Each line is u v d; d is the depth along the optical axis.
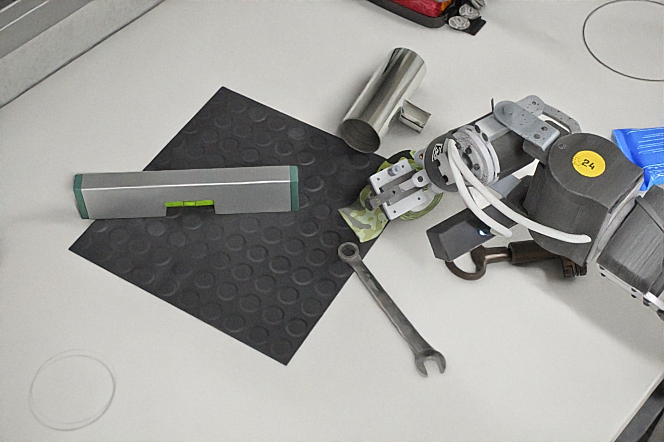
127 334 0.991
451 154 0.867
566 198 0.810
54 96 1.193
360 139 1.146
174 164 1.125
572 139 0.830
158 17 1.281
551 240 0.861
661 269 0.792
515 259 1.030
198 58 1.234
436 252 0.939
